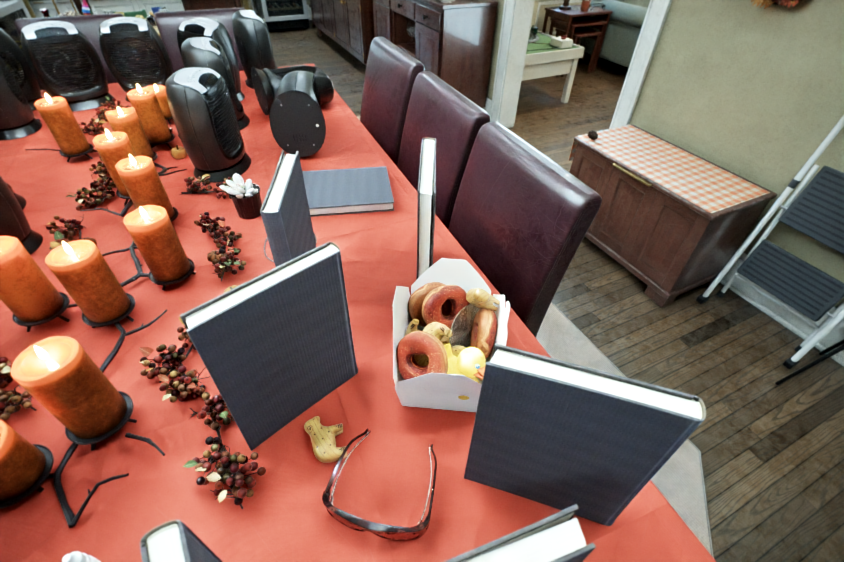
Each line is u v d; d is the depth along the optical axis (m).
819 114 1.626
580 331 1.871
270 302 0.542
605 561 0.565
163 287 0.922
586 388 0.429
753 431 1.540
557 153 3.187
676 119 2.130
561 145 3.292
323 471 0.645
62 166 1.326
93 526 0.583
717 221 1.711
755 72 1.773
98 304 0.789
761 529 1.299
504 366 0.447
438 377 0.617
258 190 1.135
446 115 1.224
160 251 0.860
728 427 1.550
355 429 0.697
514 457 0.557
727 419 1.574
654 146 2.098
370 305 0.907
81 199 1.126
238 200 1.089
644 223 1.959
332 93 1.683
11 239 0.758
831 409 1.614
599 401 0.433
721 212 1.664
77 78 1.639
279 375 0.625
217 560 0.393
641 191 1.926
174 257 0.887
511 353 0.468
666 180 1.844
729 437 1.521
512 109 3.424
